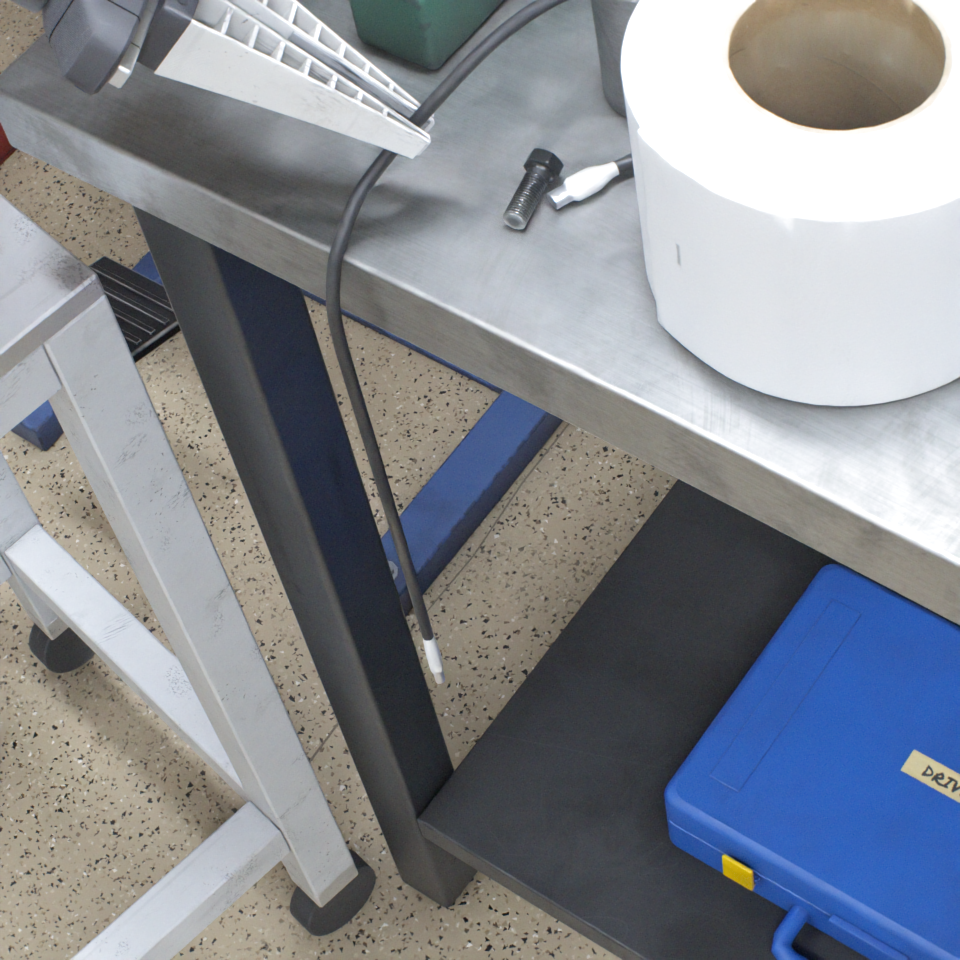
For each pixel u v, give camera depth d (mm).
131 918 1465
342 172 867
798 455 754
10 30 2316
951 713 1392
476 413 1913
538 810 1490
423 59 884
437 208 847
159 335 1635
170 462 1150
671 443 785
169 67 775
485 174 853
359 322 1990
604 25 819
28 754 1797
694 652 1537
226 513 1899
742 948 1406
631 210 830
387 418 1926
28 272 1031
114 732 1795
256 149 883
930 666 1414
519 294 816
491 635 1784
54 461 1966
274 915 1677
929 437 748
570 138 856
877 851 1348
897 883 1333
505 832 1485
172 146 892
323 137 880
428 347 853
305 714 1773
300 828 1497
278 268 886
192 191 881
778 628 1536
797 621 1451
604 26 819
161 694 1561
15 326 1013
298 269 874
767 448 758
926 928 1312
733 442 762
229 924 1679
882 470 744
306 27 803
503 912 1645
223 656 1298
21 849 1747
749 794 1386
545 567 1812
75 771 1780
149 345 1629
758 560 1570
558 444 1879
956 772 1368
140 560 1209
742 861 1391
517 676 1758
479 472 1834
